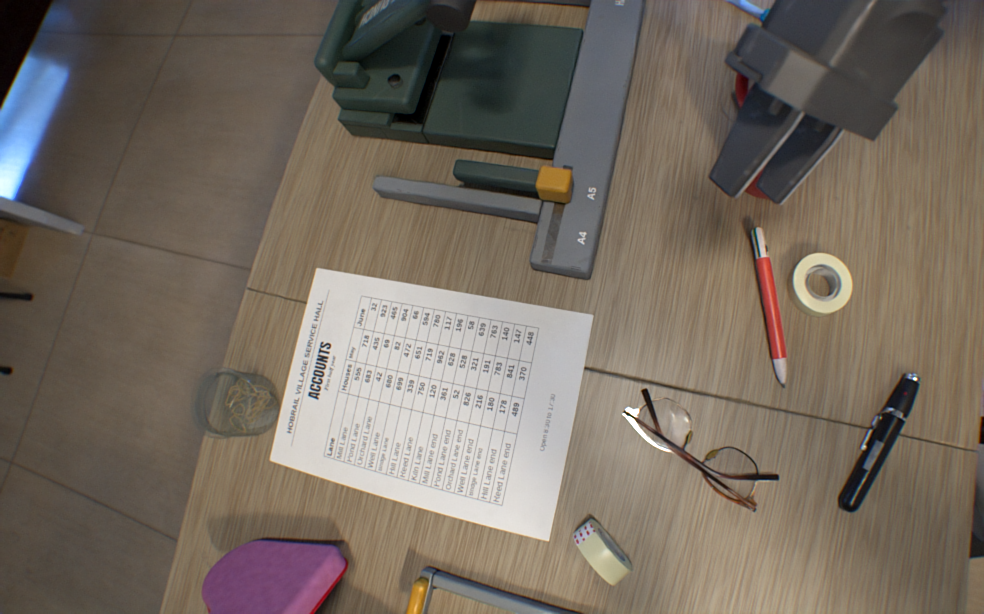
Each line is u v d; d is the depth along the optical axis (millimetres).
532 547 463
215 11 1765
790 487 431
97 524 1409
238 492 530
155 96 1730
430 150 570
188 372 1450
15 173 1807
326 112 610
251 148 1576
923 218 454
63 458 1482
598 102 511
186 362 1459
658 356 479
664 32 548
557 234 490
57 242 1680
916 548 399
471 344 512
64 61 1892
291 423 531
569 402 482
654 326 485
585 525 428
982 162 453
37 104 1869
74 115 1807
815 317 457
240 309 575
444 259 539
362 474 505
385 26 443
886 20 212
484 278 526
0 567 1443
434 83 553
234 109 1630
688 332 478
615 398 478
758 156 267
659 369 476
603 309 497
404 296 536
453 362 511
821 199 478
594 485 465
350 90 529
